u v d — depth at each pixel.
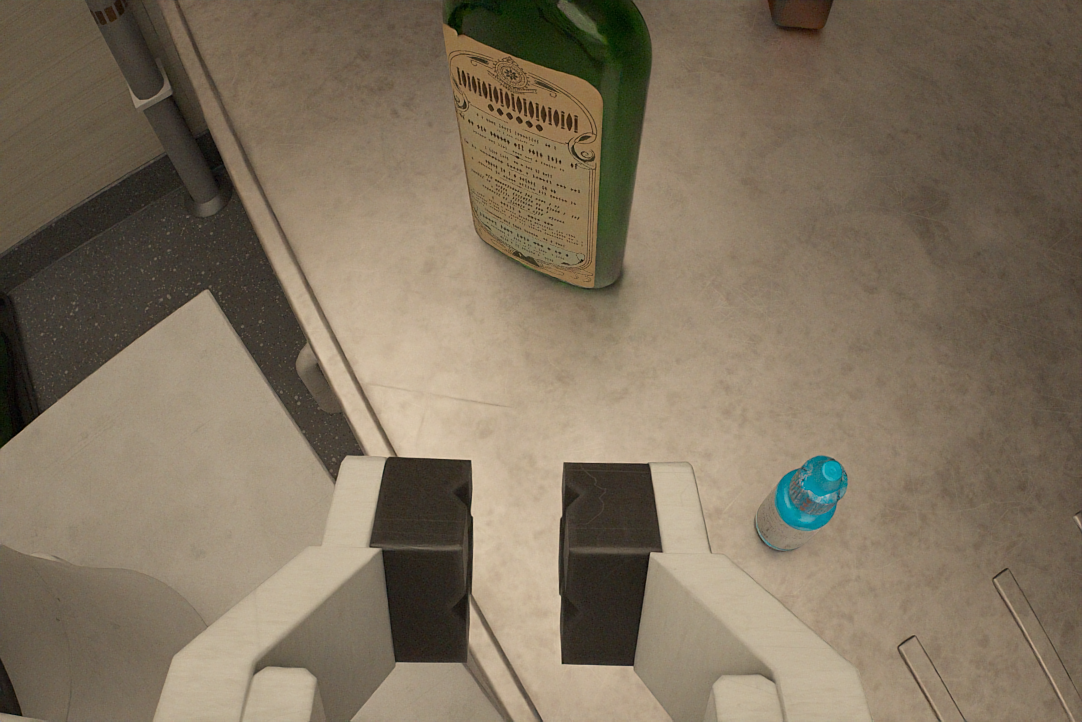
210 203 1.448
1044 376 0.402
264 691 0.075
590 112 0.290
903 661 0.363
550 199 0.350
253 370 0.497
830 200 0.429
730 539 0.378
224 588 0.460
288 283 0.404
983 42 0.468
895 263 0.418
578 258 0.385
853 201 0.429
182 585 0.460
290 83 0.451
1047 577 0.373
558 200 0.348
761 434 0.392
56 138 1.209
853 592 0.371
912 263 0.419
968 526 0.380
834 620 0.368
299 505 0.474
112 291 1.418
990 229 0.426
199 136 1.397
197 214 1.454
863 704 0.077
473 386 0.398
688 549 0.094
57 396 1.362
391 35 0.460
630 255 0.418
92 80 1.157
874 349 0.405
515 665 0.363
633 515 0.098
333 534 0.094
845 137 0.441
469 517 0.105
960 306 0.412
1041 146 0.445
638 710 0.357
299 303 0.401
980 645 0.364
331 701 0.092
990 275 0.418
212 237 1.447
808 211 0.426
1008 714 0.355
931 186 0.433
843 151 0.438
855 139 0.441
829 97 0.449
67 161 1.267
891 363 0.403
